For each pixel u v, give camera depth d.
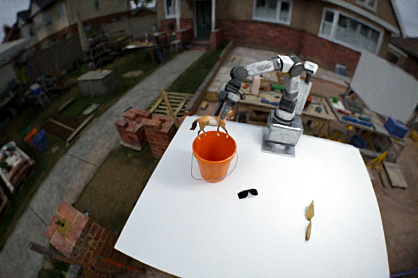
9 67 3.109
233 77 0.723
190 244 0.794
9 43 1.963
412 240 0.984
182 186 1.064
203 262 0.723
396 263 0.881
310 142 1.358
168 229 0.852
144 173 2.131
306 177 1.092
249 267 0.695
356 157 1.207
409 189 1.595
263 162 1.206
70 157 2.296
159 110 3.127
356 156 1.216
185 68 4.987
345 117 1.718
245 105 2.000
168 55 6.253
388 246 1.091
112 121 3.001
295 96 0.951
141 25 7.435
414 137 2.502
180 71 4.796
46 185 1.842
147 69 5.061
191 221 0.893
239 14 6.169
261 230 0.843
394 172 1.847
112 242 1.065
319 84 4.469
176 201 0.985
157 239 0.805
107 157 2.310
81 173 2.077
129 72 5.009
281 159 1.223
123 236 0.798
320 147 1.311
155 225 0.865
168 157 1.245
